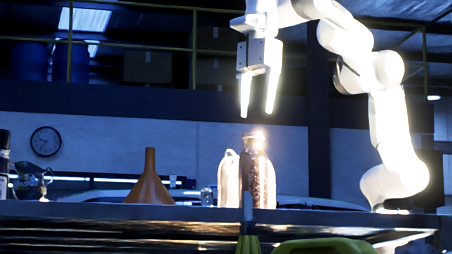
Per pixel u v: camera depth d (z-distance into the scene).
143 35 16.577
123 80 10.621
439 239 1.935
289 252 1.568
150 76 10.688
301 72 18.933
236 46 10.833
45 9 15.088
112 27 16.026
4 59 17.732
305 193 10.200
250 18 2.556
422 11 14.926
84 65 10.390
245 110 2.604
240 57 2.614
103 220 1.821
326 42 2.825
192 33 10.879
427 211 10.445
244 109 2.602
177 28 16.044
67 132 9.805
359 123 10.472
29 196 2.101
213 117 10.146
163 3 14.841
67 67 9.978
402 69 2.895
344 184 10.309
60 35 16.279
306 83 10.723
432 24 15.719
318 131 10.225
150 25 15.806
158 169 9.925
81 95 9.902
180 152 10.007
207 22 15.662
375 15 15.202
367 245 1.546
